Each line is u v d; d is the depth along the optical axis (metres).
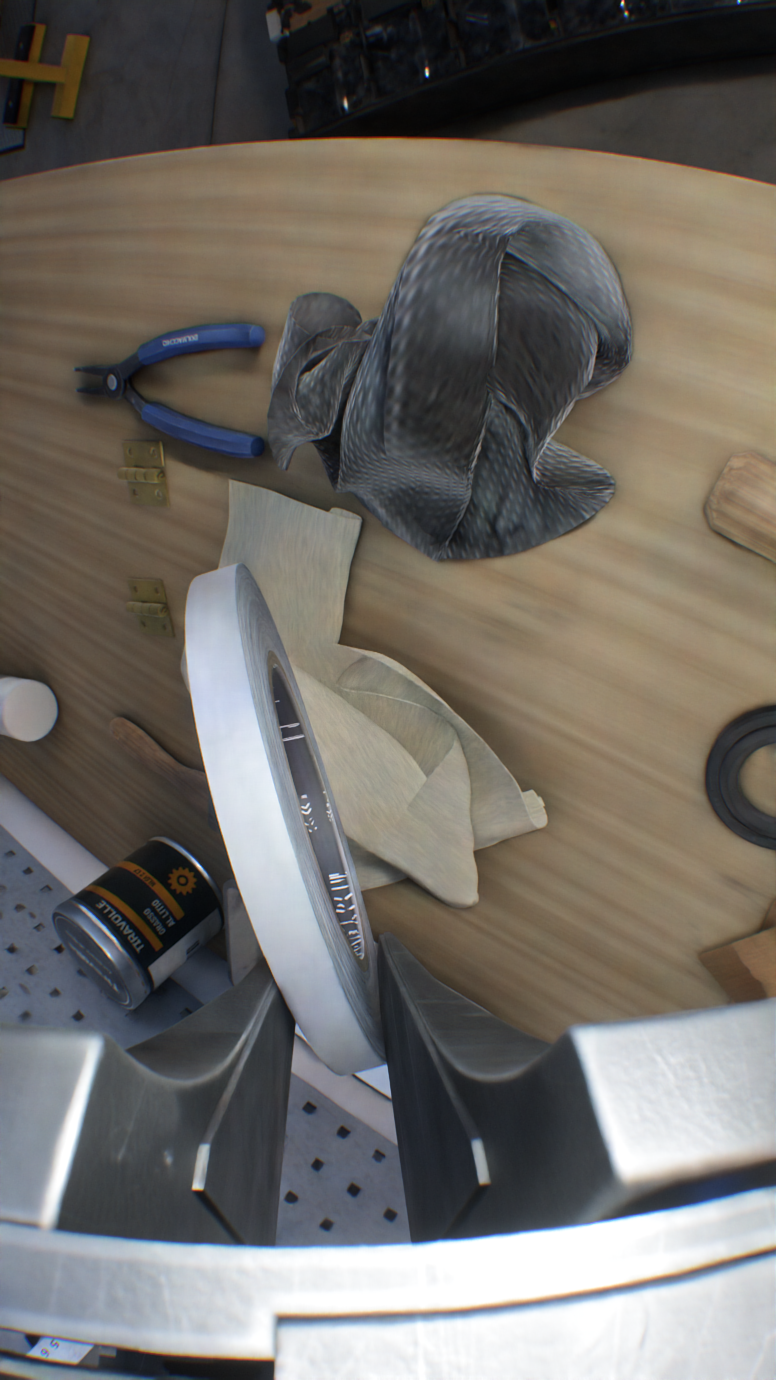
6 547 0.549
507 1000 0.435
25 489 0.489
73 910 0.525
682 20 0.524
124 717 0.553
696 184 0.174
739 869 0.290
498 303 0.179
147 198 0.295
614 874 0.335
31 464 0.468
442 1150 0.070
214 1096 0.061
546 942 0.387
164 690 0.496
